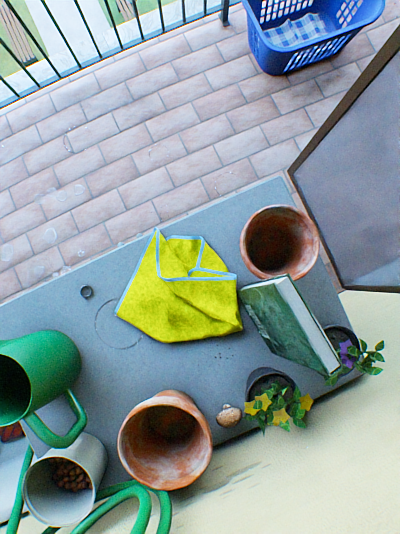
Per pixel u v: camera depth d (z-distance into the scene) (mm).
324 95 1530
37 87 1431
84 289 595
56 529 497
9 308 594
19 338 500
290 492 407
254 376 543
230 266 597
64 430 586
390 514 314
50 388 469
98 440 581
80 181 1511
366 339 790
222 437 586
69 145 1518
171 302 568
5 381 526
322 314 595
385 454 394
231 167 1515
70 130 1521
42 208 1508
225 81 1531
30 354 454
